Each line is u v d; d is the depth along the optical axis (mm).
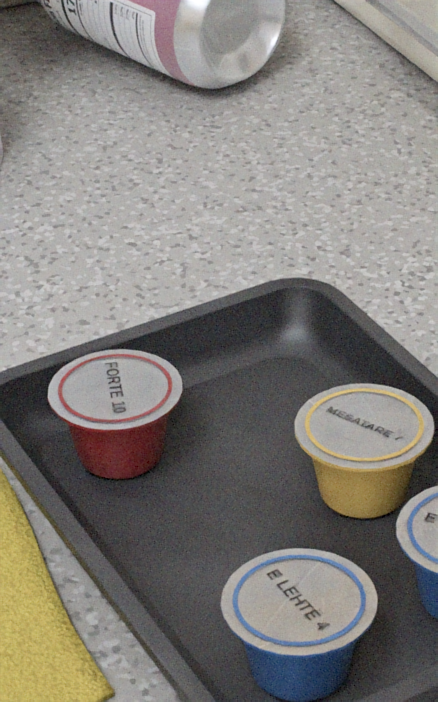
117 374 586
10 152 770
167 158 760
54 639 529
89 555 530
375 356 613
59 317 669
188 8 766
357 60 827
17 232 718
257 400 618
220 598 541
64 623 534
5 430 579
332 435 557
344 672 504
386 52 832
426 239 702
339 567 509
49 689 512
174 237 710
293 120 783
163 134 777
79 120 790
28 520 577
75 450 600
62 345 654
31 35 861
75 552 533
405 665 515
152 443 580
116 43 808
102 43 822
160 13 773
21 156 767
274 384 625
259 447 598
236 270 689
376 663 516
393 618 531
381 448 551
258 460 592
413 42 804
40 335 660
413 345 646
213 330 632
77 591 550
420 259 691
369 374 617
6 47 852
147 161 759
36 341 657
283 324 644
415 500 531
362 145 763
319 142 766
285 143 767
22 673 518
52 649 525
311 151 761
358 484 554
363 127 776
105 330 661
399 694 480
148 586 546
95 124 787
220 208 726
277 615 495
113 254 702
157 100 802
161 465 592
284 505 574
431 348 644
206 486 583
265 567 511
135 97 806
